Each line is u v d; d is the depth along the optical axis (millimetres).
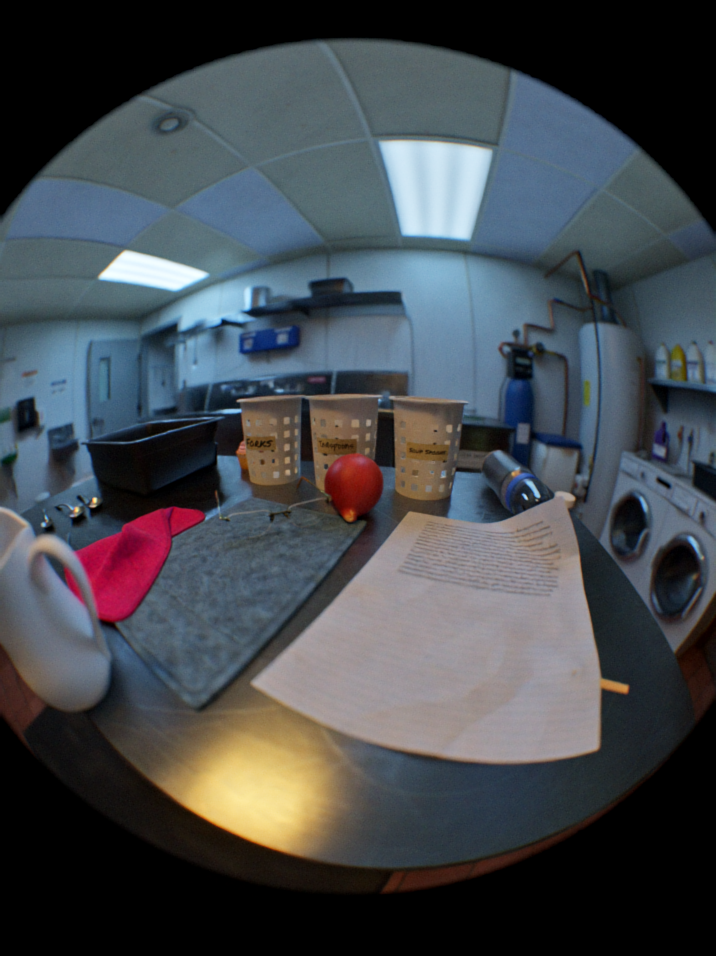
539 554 227
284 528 298
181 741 54
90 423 2070
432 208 1075
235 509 338
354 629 165
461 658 130
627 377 1025
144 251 1045
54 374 1385
